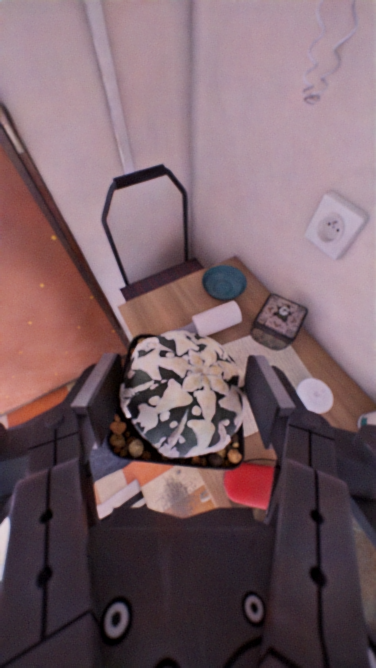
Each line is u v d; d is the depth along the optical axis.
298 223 0.425
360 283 0.370
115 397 0.101
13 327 0.752
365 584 0.319
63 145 0.486
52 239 0.599
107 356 0.101
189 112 0.552
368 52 0.246
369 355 0.414
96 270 0.780
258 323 0.452
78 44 0.391
